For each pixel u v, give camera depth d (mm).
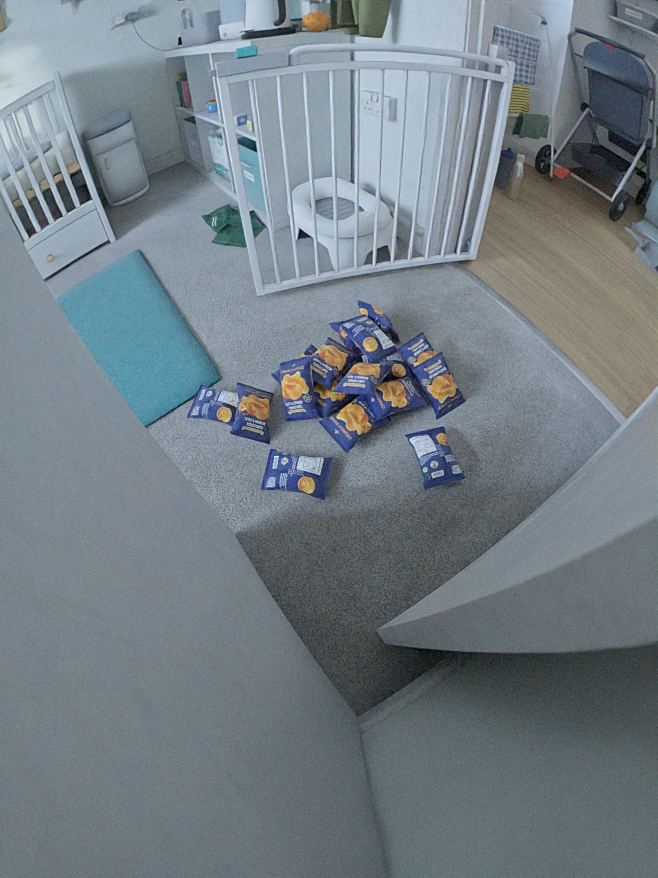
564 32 947
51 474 140
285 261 1282
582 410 975
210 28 897
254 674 258
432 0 530
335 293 1193
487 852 109
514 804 145
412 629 363
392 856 149
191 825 64
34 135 830
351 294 1189
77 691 73
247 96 1145
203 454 935
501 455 917
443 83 738
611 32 924
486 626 176
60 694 65
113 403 345
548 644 123
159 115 1546
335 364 953
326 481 873
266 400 961
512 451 921
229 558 542
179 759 91
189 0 982
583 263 1317
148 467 361
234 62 536
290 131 1056
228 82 580
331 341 1004
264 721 197
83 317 1194
